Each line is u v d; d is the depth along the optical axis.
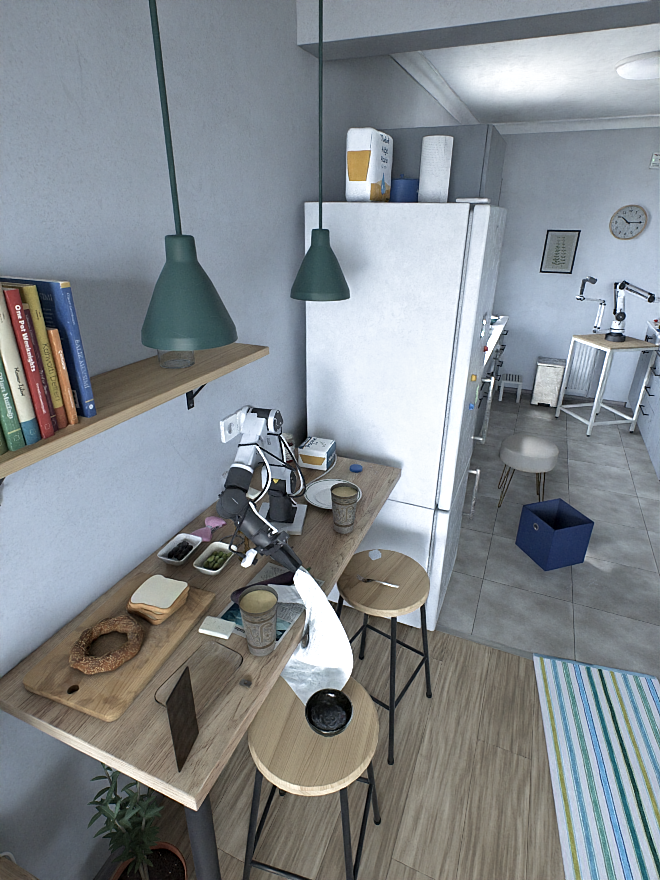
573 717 1.960
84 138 0.999
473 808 1.659
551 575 2.735
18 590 1.036
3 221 0.881
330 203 1.731
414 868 1.507
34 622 1.086
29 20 0.868
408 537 2.144
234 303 1.575
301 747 1.176
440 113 3.512
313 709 1.237
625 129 4.349
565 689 2.075
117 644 1.089
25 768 1.135
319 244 1.307
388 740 1.865
